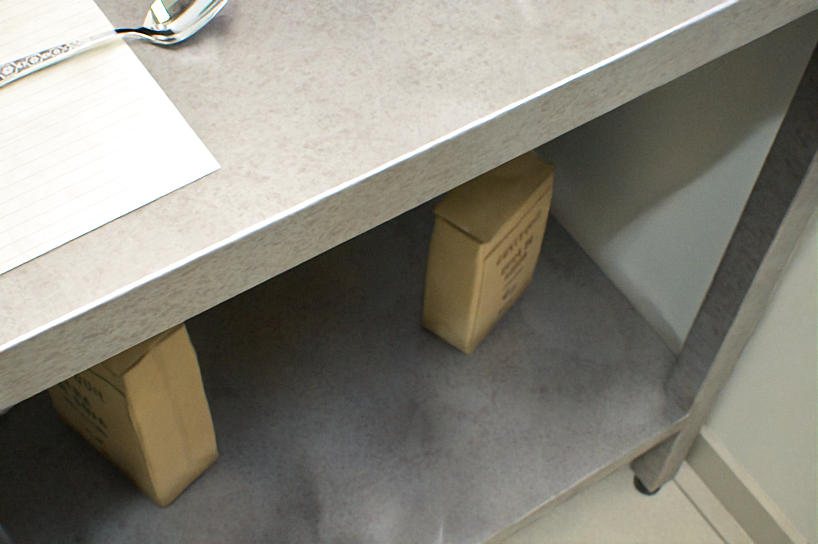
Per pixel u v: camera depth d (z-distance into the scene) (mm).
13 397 477
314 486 1161
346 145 515
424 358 1246
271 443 1185
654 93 1172
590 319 1280
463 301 1168
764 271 1006
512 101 532
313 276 1300
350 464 1175
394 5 564
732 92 1069
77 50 531
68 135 512
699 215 1199
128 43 545
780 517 1314
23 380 473
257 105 526
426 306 1225
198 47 545
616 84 567
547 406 1219
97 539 1124
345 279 1300
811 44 957
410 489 1162
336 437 1191
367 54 546
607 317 1282
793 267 1105
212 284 498
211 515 1141
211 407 1206
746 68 1038
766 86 1026
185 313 503
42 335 459
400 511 1149
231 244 485
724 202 1152
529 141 560
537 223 1180
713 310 1088
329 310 1276
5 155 505
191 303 500
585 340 1265
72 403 1089
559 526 1380
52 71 533
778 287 1138
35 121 516
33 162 503
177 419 1047
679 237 1248
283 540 1129
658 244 1290
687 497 1406
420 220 1348
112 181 498
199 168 504
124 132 514
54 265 475
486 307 1196
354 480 1166
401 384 1228
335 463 1175
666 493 1408
